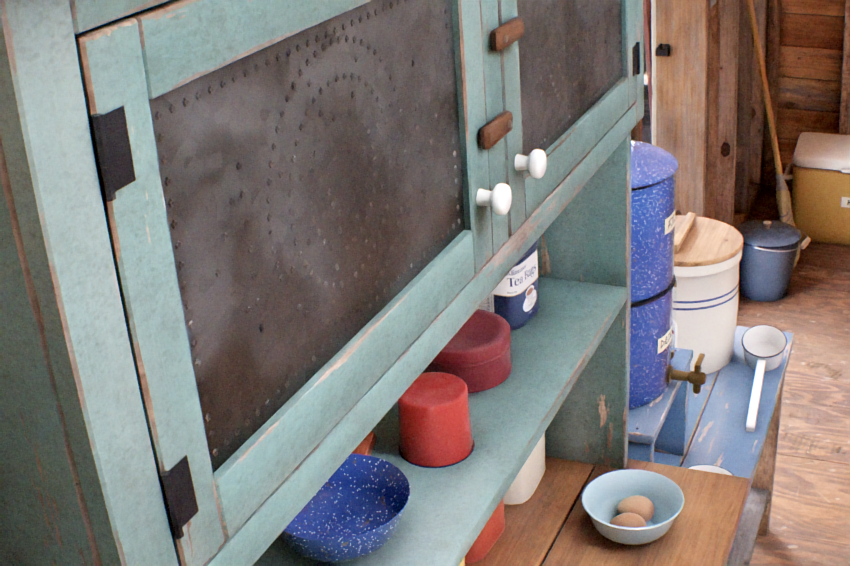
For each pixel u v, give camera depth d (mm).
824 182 4554
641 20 1496
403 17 844
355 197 808
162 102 589
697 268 2441
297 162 728
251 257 690
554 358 1483
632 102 1490
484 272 1047
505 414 1364
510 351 1509
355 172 803
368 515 1179
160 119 590
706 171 3840
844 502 3036
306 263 753
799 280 4361
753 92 5076
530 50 1115
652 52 3728
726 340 2561
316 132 745
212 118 634
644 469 1801
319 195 760
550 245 1691
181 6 580
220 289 663
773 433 2797
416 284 909
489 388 1422
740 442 2305
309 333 769
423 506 1204
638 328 1937
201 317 648
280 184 712
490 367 1412
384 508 1173
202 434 648
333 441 805
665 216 1887
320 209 763
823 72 5100
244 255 683
